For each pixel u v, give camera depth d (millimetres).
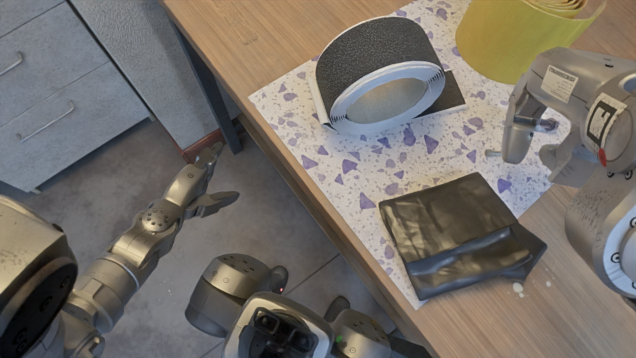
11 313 126
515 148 291
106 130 1244
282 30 445
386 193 370
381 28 293
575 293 338
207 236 1248
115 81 1101
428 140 393
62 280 165
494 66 404
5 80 850
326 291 1192
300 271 1214
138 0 694
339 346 504
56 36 856
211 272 530
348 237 355
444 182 376
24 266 128
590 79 188
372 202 366
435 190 354
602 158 161
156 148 1364
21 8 744
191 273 1202
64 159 1215
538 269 346
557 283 341
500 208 329
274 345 365
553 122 390
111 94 1132
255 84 415
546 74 221
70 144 1180
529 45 358
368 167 380
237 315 487
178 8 456
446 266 328
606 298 336
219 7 458
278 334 392
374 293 1005
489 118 406
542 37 343
